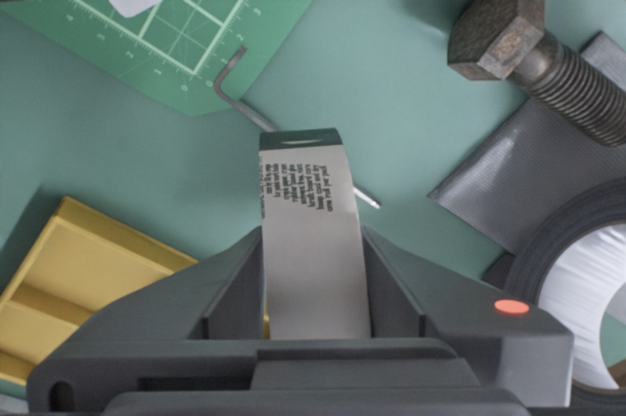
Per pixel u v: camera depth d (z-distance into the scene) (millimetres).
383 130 243
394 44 216
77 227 249
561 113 214
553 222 274
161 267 269
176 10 200
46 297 296
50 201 261
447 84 229
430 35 214
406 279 99
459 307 84
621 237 249
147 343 72
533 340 75
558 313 266
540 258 272
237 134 240
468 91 232
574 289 270
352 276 125
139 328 77
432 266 107
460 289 93
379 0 204
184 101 225
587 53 220
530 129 243
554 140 247
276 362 69
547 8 209
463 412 57
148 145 242
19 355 336
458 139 248
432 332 79
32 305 287
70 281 294
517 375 76
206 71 216
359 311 124
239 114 234
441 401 57
